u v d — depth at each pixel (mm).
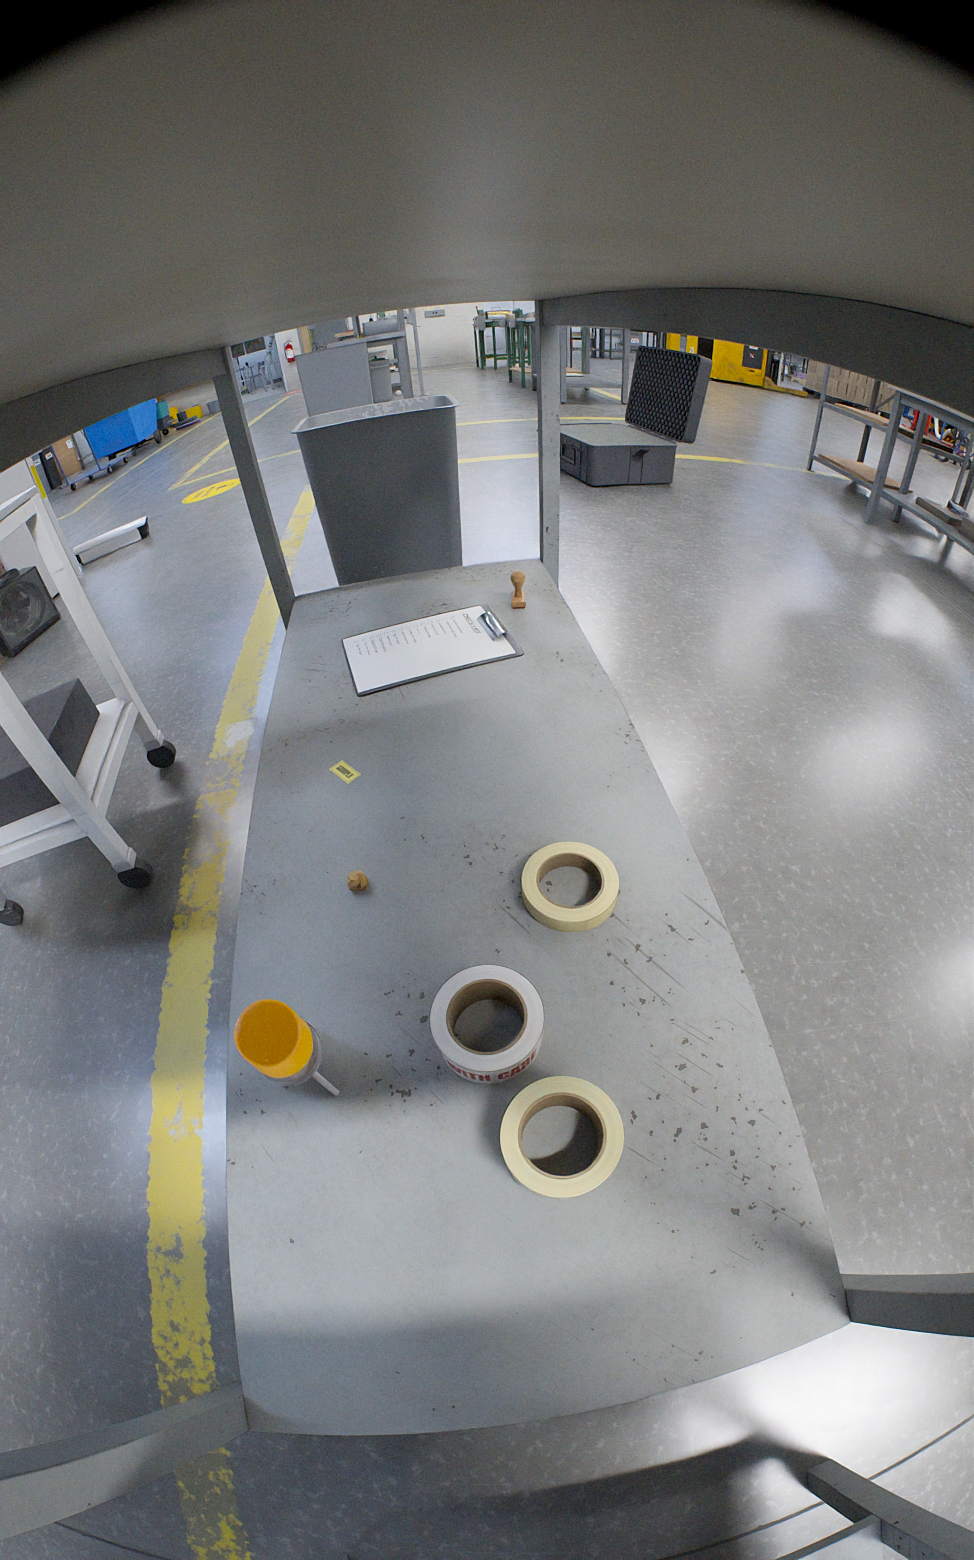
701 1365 389
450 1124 539
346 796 795
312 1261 465
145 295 125
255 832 769
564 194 89
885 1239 577
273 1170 516
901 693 1217
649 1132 521
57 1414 454
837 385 6010
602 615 1413
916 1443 391
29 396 242
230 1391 393
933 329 140
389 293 392
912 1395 439
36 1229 624
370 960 646
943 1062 704
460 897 687
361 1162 520
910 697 1208
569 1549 391
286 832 765
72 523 3271
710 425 3322
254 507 960
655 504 1984
